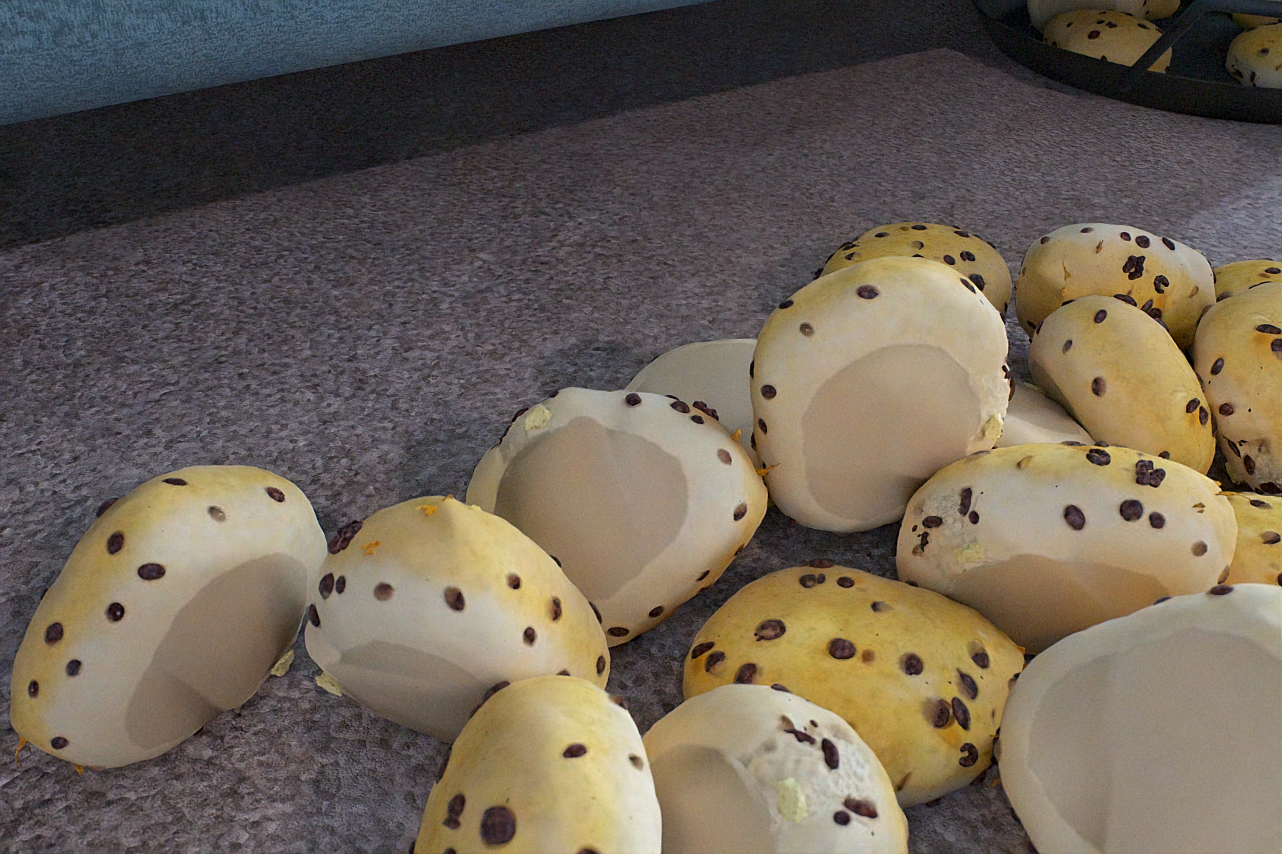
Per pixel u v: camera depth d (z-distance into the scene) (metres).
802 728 0.258
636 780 0.241
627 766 0.242
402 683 0.298
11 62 0.359
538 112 0.805
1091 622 0.340
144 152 0.739
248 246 0.624
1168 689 0.244
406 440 0.474
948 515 0.336
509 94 0.837
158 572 0.296
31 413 0.488
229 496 0.317
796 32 0.979
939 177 0.714
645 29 0.982
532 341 0.542
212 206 0.668
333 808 0.324
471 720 0.268
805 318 0.343
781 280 0.596
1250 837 0.221
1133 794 0.241
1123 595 0.324
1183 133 0.787
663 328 0.553
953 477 0.340
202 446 0.469
